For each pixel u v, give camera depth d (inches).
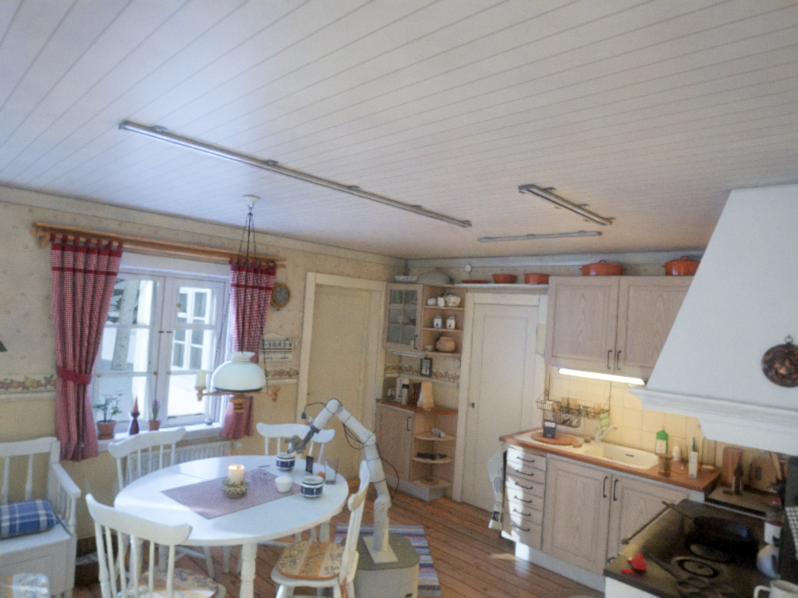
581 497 138.27
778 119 53.56
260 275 166.48
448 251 183.90
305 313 183.71
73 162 92.25
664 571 82.39
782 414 68.88
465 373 196.64
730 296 77.71
